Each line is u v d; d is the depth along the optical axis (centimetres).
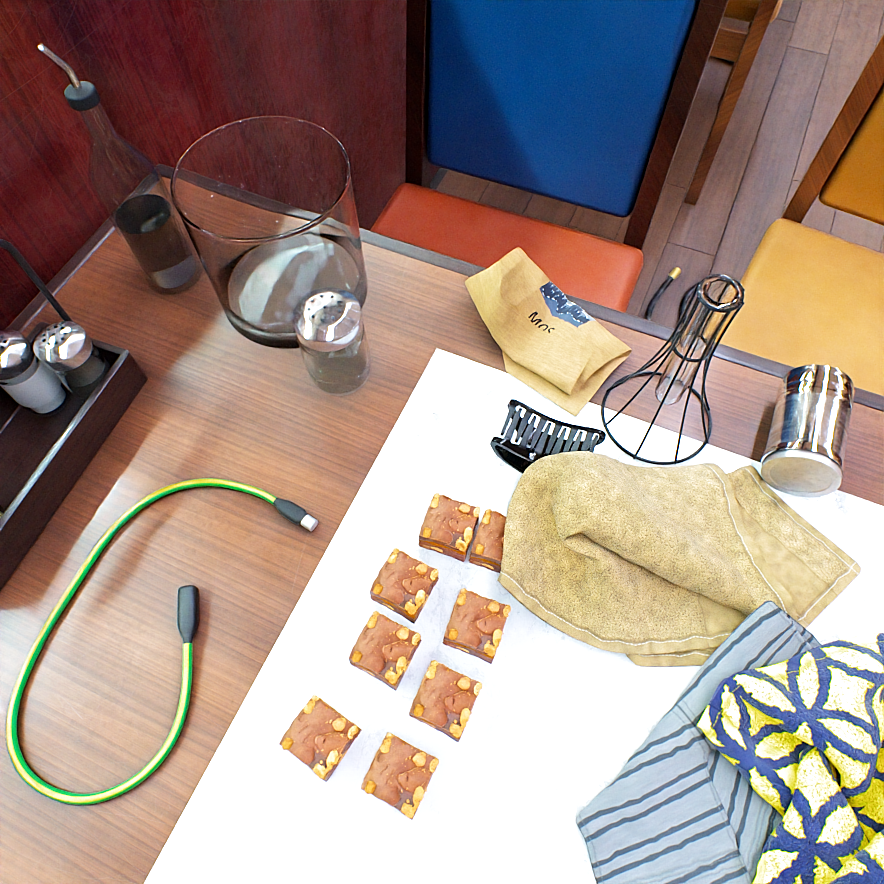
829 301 102.5
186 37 85.8
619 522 50.4
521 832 46.5
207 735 49.8
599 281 105.2
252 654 52.5
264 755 49.1
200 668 52.1
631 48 87.8
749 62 147.4
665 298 163.9
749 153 187.5
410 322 67.5
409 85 103.9
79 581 55.0
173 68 85.7
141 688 51.5
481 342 66.2
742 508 56.4
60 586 55.4
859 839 43.9
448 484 59.0
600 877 44.7
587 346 63.1
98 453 61.2
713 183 182.2
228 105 97.7
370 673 51.0
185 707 50.2
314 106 118.5
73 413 62.4
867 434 60.6
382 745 46.7
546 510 54.1
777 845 44.0
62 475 57.7
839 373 57.0
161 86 84.9
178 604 53.2
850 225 174.1
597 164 101.7
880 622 52.7
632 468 56.7
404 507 58.0
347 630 53.2
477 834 46.5
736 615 52.4
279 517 57.9
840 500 57.6
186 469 60.2
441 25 95.3
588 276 105.7
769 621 48.8
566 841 46.2
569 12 87.5
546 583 52.5
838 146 100.5
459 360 65.2
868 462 59.3
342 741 47.0
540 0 87.8
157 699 51.1
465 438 61.1
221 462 60.5
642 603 51.7
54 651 52.9
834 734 45.4
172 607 54.4
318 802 47.6
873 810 46.3
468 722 49.9
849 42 210.3
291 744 46.6
